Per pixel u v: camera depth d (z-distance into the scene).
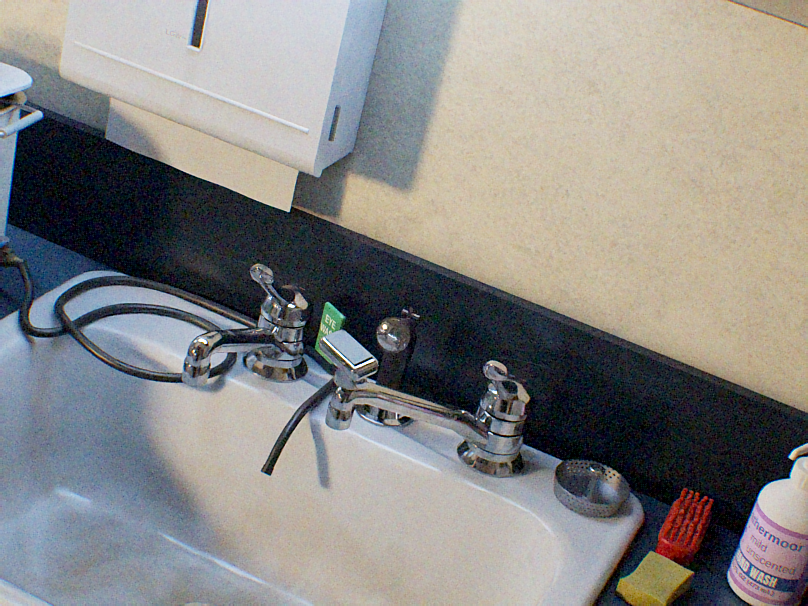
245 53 1.617
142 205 1.841
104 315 1.756
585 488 1.668
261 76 1.619
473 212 1.697
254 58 1.615
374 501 1.674
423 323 1.746
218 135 1.668
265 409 1.695
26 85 1.705
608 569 1.551
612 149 1.609
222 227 1.807
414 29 1.650
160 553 1.736
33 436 1.750
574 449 1.726
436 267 1.727
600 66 1.584
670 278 1.633
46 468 1.777
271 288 1.637
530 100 1.626
